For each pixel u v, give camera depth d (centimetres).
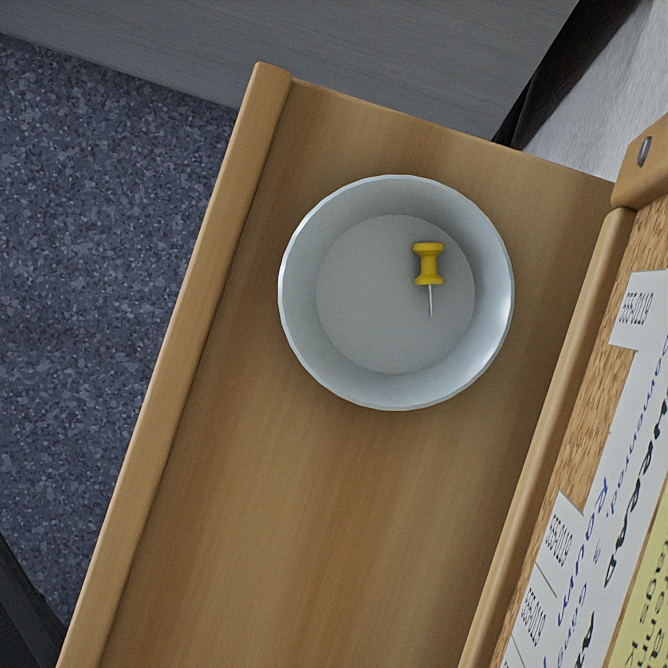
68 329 163.8
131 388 163.7
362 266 60.4
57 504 163.5
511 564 49.6
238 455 60.7
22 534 163.5
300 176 60.8
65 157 164.0
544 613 42.8
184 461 60.7
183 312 59.5
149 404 59.5
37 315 163.8
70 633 59.4
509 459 60.7
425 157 60.8
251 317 60.7
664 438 34.9
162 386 59.5
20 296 163.8
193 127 164.0
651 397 37.9
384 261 60.4
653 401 37.5
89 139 164.0
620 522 36.7
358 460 60.7
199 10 118.1
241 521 60.6
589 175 60.9
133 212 163.9
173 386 59.5
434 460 60.7
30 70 164.1
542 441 49.8
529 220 60.8
